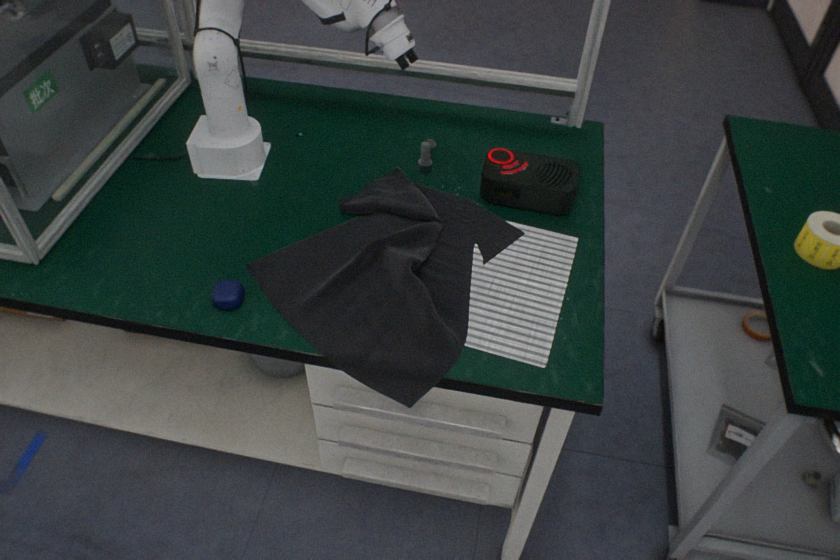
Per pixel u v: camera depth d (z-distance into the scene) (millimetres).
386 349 1057
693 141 2904
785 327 1116
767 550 1437
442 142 1461
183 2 1486
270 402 1658
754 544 1449
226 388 1683
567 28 3634
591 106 3076
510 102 3078
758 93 3218
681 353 1828
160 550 1607
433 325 1065
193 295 1128
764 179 1405
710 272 2336
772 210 1333
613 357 2062
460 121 1521
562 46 3483
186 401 1652
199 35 1203
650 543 1654
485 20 3669
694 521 1387
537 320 1109
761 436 1134
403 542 1642
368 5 1147
